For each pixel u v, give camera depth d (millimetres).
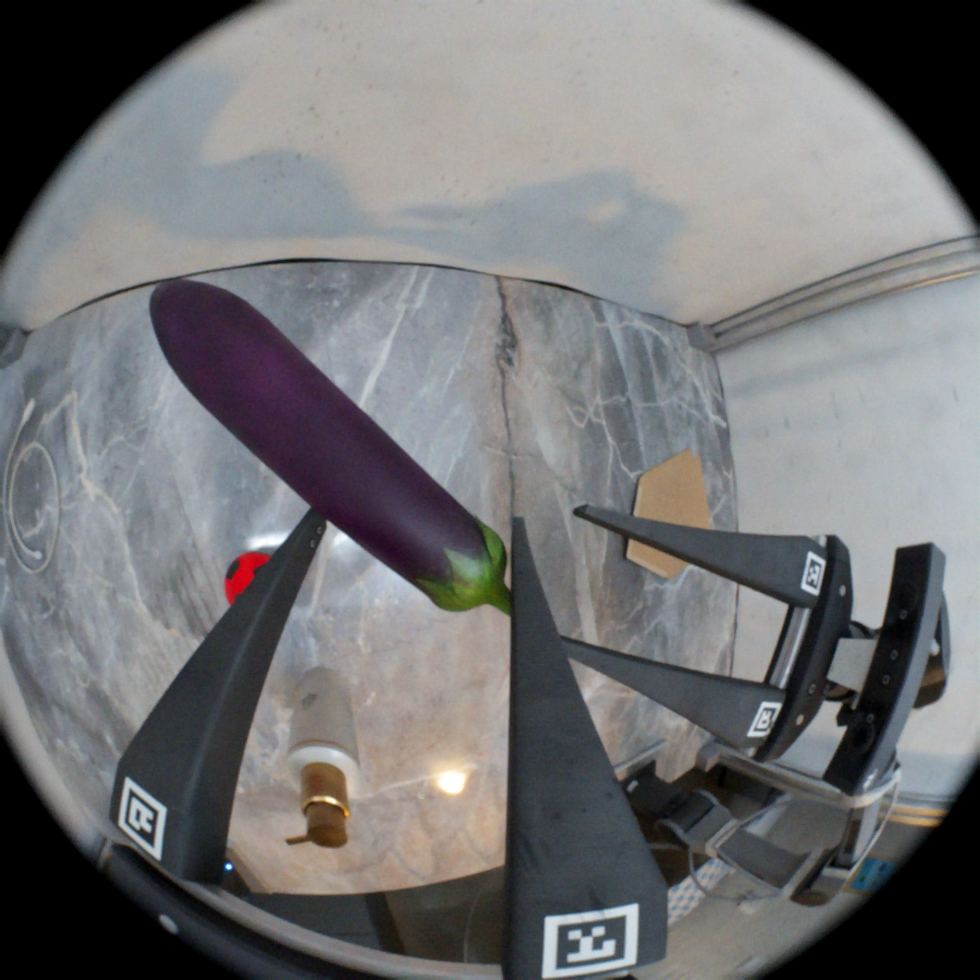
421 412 370
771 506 512
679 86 112
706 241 315
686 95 119
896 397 275
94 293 185
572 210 293
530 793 58
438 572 112
